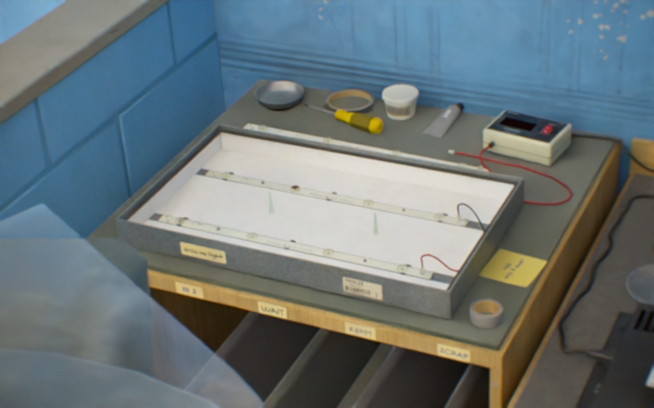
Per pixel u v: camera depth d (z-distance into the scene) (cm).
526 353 190.1
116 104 225.0
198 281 195.8
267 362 240.8
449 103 237.5
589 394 173.1
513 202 200.3
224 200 212.1
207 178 218.5
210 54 251.7
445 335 179.8
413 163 210.6
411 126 231.0
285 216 206.8
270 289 191.5
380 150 224.1
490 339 178.2
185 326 239.2
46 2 267.8
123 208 213.5
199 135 233.2
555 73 225.0
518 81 228.9
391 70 239.4
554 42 222.1
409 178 212.6
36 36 215.5
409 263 193.5
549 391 177.3
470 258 185.5
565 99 226.7
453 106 231.2
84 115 216.9
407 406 229.5
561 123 219.4
